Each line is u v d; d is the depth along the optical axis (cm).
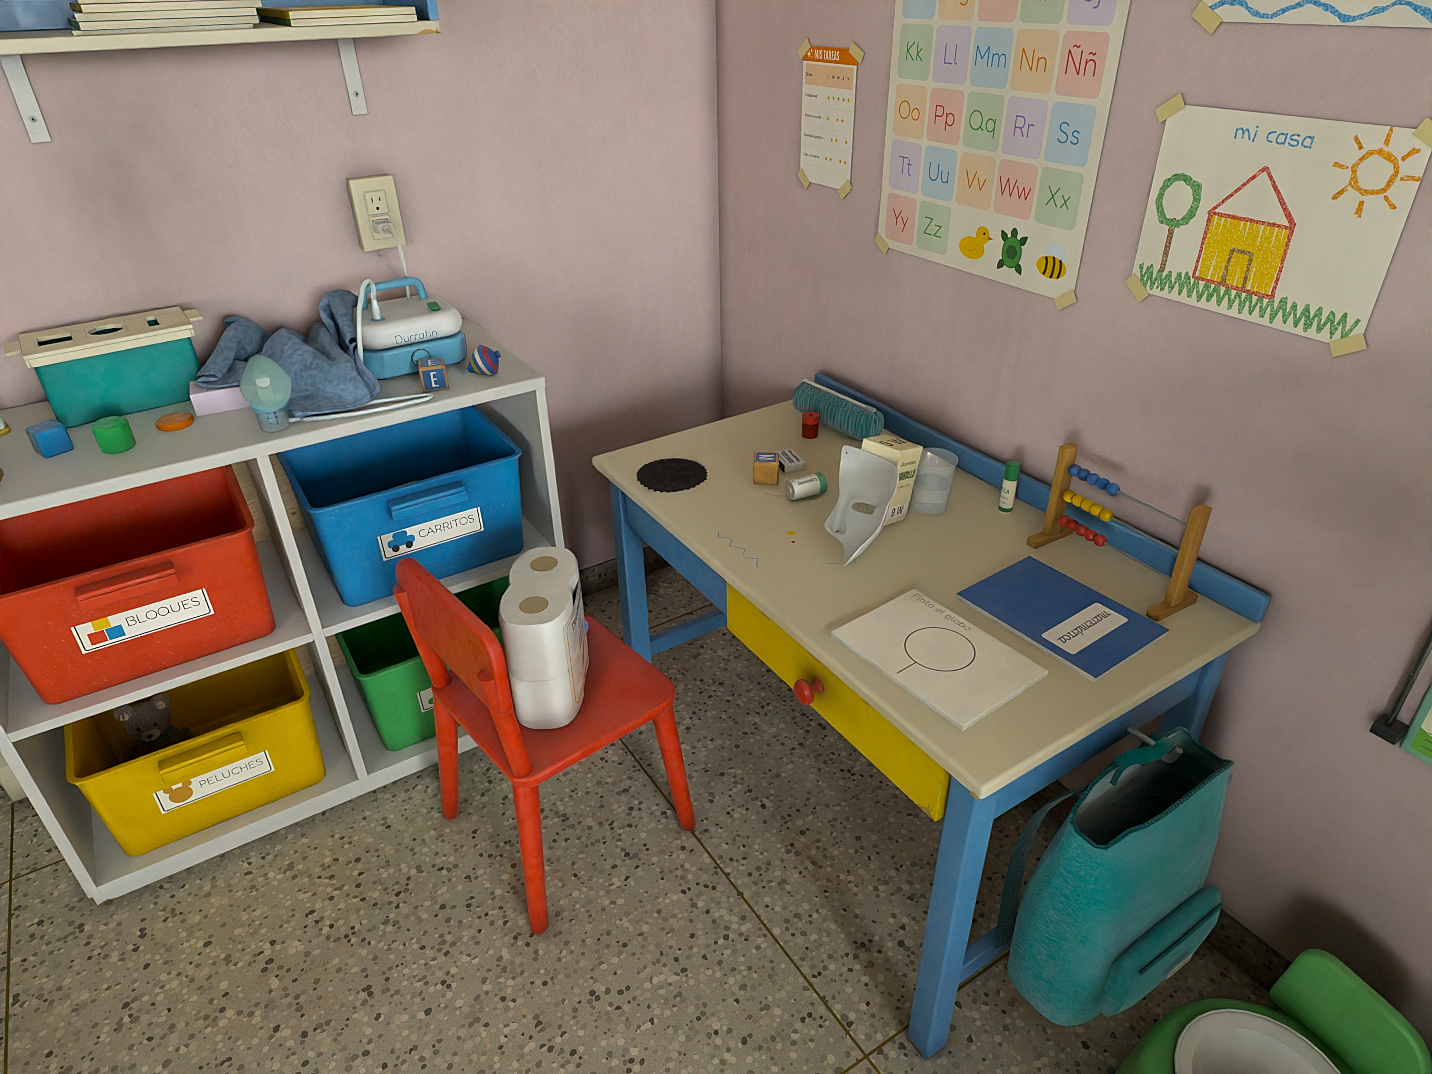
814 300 173.0
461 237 164.9
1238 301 105.6
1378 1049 104.8
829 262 166.0
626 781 167.3
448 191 160.2
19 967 137.8
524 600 130.4
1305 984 112.0
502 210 166.8
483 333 163.5
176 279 143.7
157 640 133.7
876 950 137.7
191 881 150.4
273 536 158.9
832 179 158.3
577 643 135.3
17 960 138.8
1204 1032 112.2
